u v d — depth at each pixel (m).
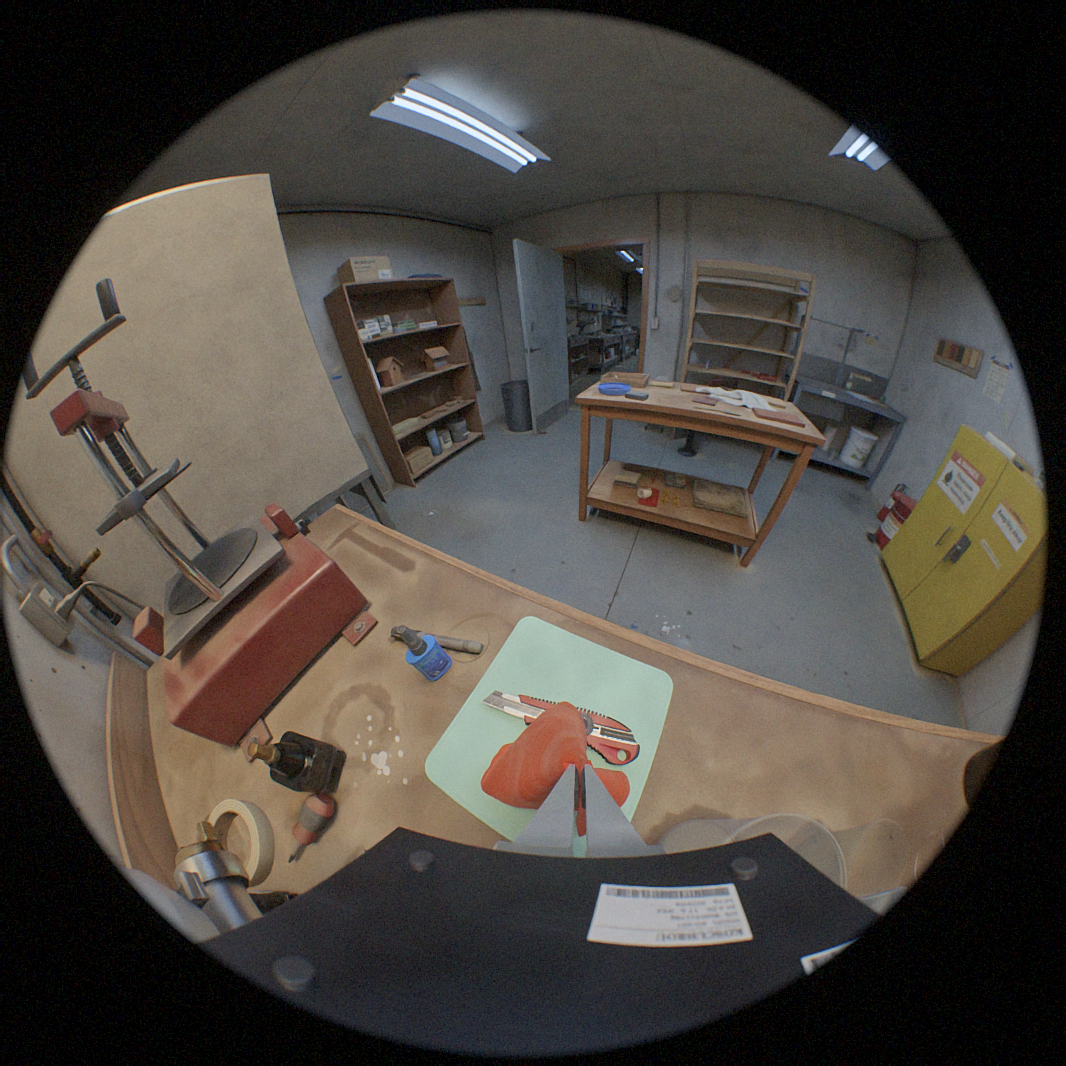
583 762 0.127
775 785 0.159
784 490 1.013
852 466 1.788
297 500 0.725
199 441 0.441
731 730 0.212
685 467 2.269
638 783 0.195
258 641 0.244
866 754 0.136
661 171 1.141
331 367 1.772
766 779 0.167
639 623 1.232
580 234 2.139
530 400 2.879
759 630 1.079
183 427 0.397
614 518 1.841
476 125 0.604
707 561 1.450
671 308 2.262
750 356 2.134
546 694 0.273
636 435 2.892
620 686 0.269
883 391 1.427
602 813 0.076
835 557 1.280
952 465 0.547
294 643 0.287
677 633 1.159
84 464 0.196
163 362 0.303
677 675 0.269
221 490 0.522
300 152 0.495
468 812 0.193
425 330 2.153
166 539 0.173
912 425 1.093
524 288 2.122
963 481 0.473
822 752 0.162
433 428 2.913
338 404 0.750
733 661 1.004
